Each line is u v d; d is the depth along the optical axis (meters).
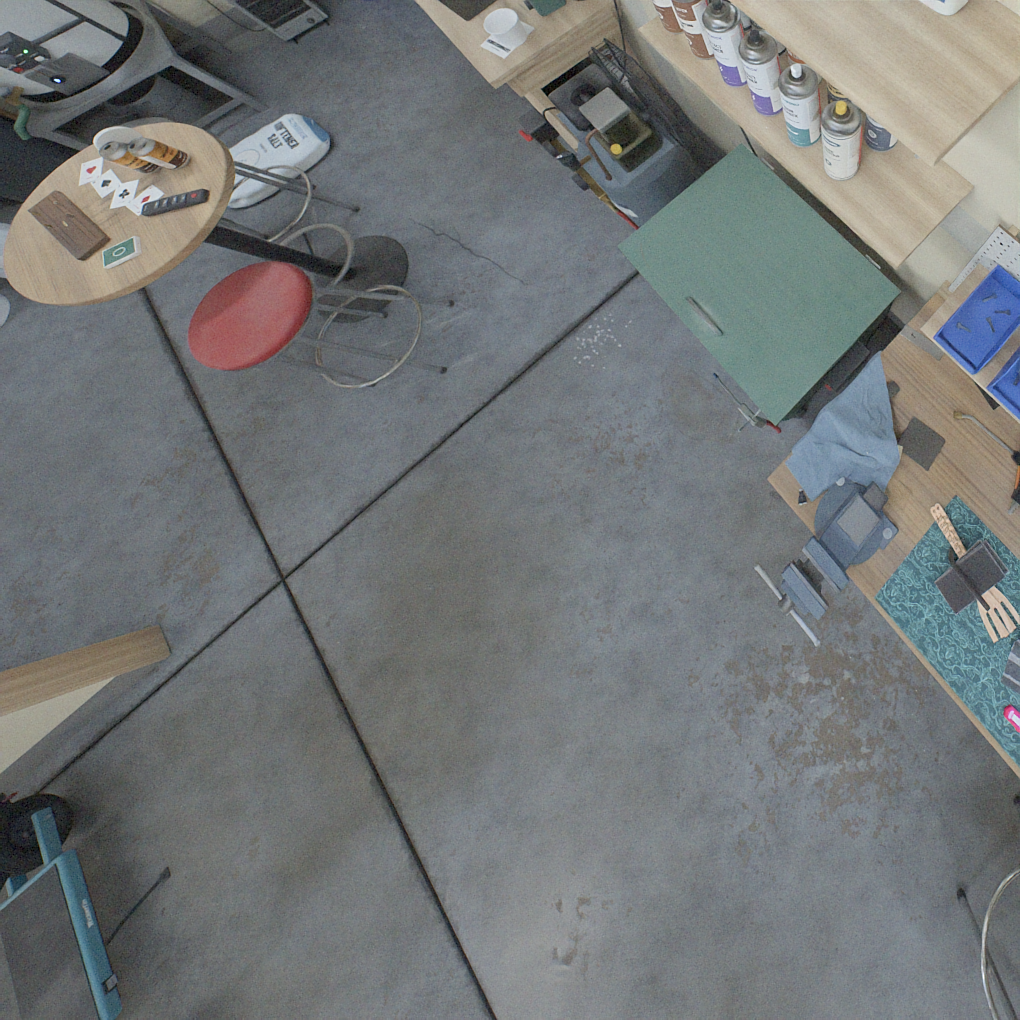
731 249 1.609
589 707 1.866
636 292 2.468
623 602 1.988
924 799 1.768
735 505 2.116
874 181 0.980
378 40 3.077
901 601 1.240
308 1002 1.591
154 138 1.757
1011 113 0.755
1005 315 1.092
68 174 1.703
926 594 1.245
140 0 2.614
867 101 0.568
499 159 2.756
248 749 1.823
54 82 2.268
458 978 1.610
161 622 1.968
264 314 1.697
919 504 1.321
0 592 2.006
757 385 1.450
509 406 2.268
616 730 1.841
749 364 1.472
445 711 1.862
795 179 1.938
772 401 1.433
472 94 2.922
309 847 1.725
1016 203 0.913
